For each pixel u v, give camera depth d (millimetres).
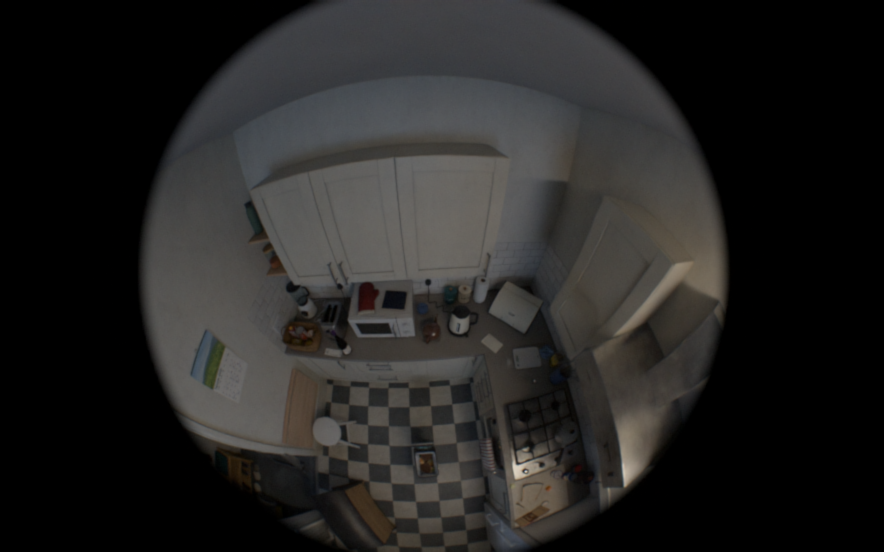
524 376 1288
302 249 1042
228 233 844
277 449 814
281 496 762
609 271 614
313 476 1132
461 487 1212
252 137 752
